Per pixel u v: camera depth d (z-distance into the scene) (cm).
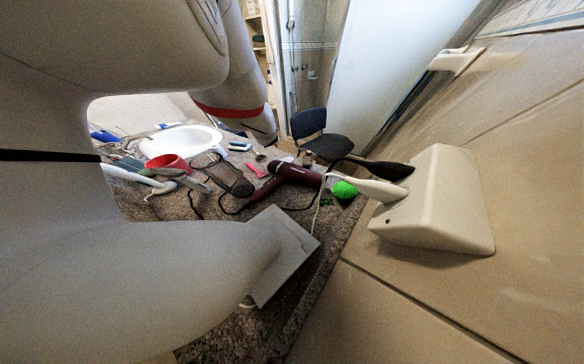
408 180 11.8
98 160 10.2
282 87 130.5
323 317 13.3
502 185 7.4
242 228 9.6
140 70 5.8
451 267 6.8
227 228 8.5
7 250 6.1
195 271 5.5
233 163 50.9
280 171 38.4
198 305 5.0
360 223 22.4
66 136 8.4
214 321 5.5
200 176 46.2
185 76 6.4
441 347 5.3
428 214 7.2
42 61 5.2
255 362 15.7
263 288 18.0
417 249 9.3
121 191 35.5
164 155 43.1
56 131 8.0
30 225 6.9
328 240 26.0
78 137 9.1
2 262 5.8
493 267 5.5
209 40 5.8
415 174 11.4
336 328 10.8
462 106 19.3
